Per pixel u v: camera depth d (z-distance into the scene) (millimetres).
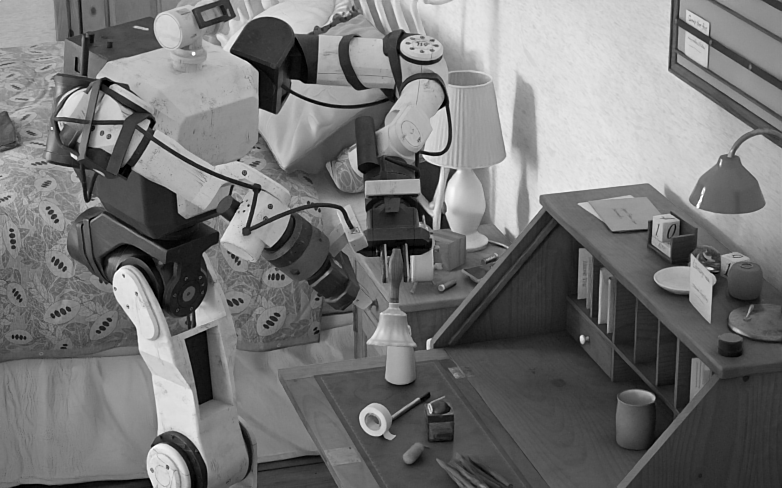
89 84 3127
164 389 3680
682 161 3808
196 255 3610
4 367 4763
